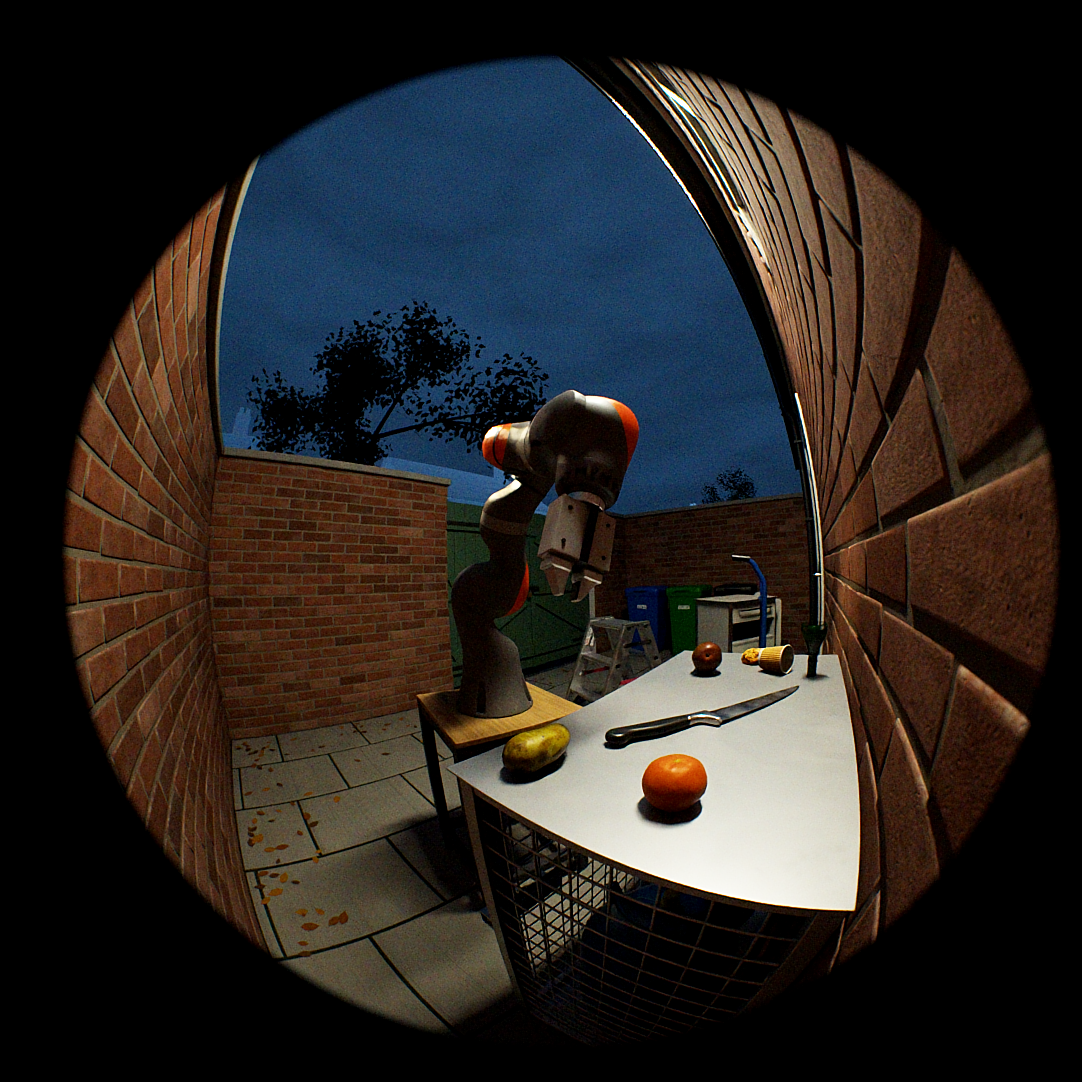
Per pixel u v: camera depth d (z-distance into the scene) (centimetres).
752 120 9.0
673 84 16.5
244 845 63.2
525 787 32.3
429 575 280.1
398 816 116.7
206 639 123.3
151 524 46.1
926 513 13.0
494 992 36.5
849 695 42.5
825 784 23.6
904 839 7.7
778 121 6.3
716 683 62.5
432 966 42.6
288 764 135.9
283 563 188.3
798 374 108.4
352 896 62.7
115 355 13.8
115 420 20.2
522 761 33.5
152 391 32.6
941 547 10.9
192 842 26.6
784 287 52.6
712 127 20.8
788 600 372.7
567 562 45.1
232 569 158.7
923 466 12.4
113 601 25.1
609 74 34.6
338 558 220.6
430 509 284.2
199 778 52.4
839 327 22.8
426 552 279.0
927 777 8.4
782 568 379.6
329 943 38.6
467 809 34.8
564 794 30.8
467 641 95.5
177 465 64.4
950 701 8.4
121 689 22.7
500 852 35.9
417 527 274.0
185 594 84.3
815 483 158.7
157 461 45.4
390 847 94.8
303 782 123.8
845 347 23.5
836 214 9.5
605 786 32.0
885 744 17.5
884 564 24.7
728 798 26.4
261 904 40.3
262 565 176.0
